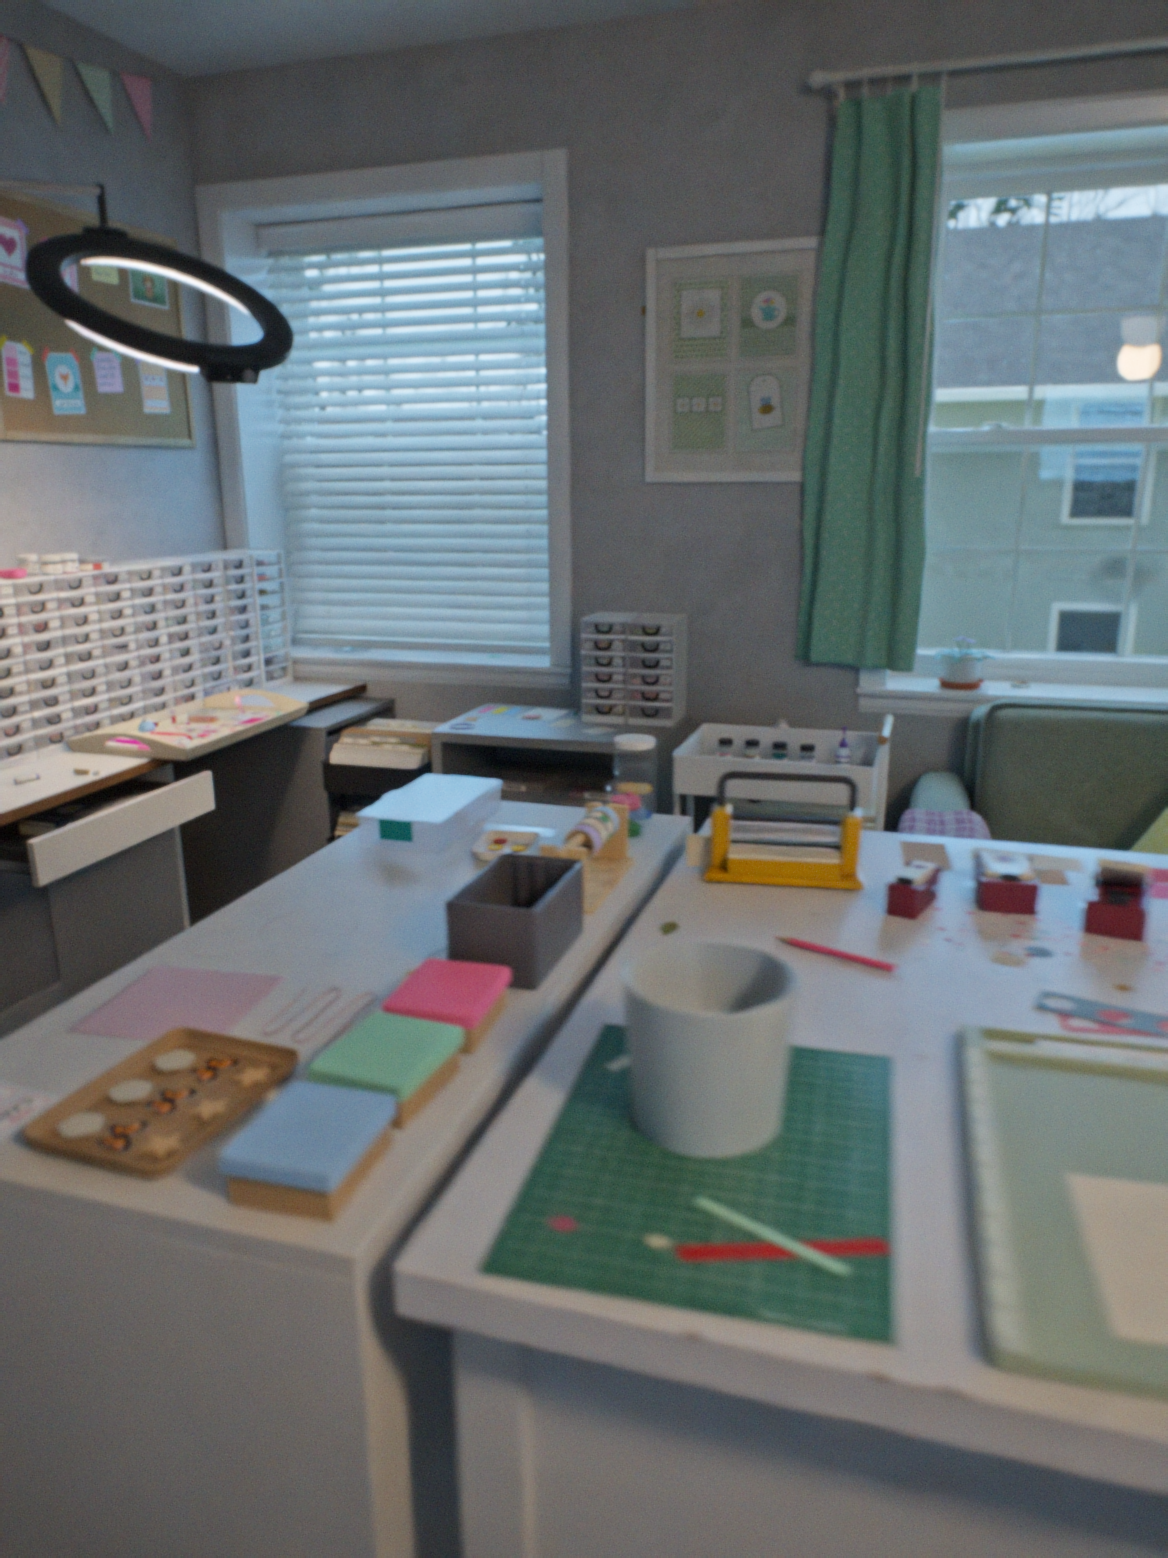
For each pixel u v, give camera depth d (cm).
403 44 288.3
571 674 320.6
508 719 297.7
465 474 336.4
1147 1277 59.4
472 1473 68.5
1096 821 257.3
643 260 285.8
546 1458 67.7
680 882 121.6
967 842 134.1
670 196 279.9
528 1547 69.0
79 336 278.3
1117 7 242.4
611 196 284.2
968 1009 91.9
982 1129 72.4
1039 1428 52.5
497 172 289.9
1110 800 256.4
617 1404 64.9
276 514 354.7
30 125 260.0
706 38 268.3
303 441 352.0
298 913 113.7
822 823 120.2
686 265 282.0
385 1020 83.2
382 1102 72.2
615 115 279.0
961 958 101.7
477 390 331.1
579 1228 64.9
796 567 293.9
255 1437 69.6
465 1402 67.2
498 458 332.2
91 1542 77.5
